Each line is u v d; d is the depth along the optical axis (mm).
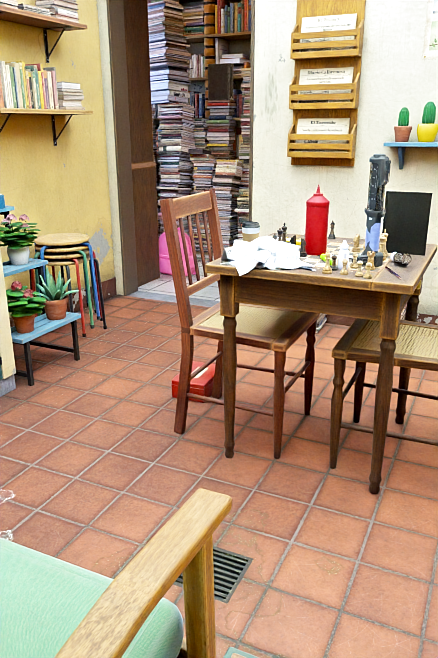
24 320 2764
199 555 912
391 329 1782
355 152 3313
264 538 1780
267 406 2609
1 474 2113
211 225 2431
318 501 1952
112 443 2314
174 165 5126
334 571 1647
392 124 3188
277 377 2086
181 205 2180
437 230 3252
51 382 2864
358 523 1844
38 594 1010
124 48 3873
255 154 3565
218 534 1798
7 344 2685
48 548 1743
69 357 3170
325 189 3448
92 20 3687
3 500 1967
